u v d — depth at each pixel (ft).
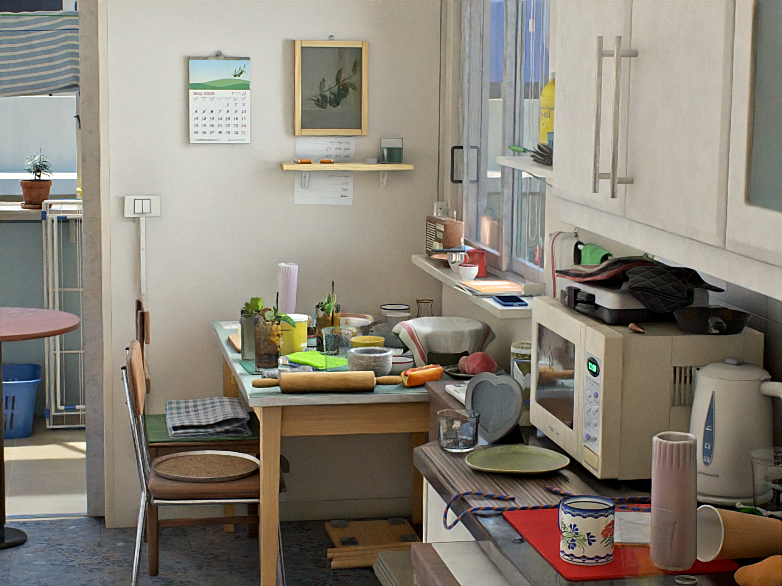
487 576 8.821
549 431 11.056
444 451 10.838
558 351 11.001
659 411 10.021
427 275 19.503
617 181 9.267
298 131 18.907
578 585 8.180
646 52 9.041
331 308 16.578
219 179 18.874
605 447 9.979
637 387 9.971
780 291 7.536
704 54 8.212
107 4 18.353
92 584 17.216
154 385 19.084
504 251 17.175
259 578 17.473
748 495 9.575
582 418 10.334
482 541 9.155
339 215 19.198
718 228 8.085
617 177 9.281
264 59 18.769
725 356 10.049
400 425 15.328
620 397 9.949
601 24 9.801
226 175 18.882
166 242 18.866
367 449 19.681
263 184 18.978
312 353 16.538
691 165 8.410
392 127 19.163
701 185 8.280
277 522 15.186
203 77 18.643
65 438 23.585
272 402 14.867
